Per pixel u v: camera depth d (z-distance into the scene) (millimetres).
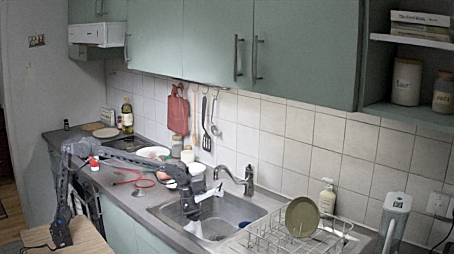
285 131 1627
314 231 1281
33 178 2490
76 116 2701
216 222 1752
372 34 976
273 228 1422
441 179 1146
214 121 1952
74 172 2065
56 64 2483
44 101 2467
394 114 962
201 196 1425
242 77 1309
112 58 2673
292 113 1582
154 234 1497
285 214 1392
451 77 942
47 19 2341
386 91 1168
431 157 1166
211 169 1989
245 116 1785
